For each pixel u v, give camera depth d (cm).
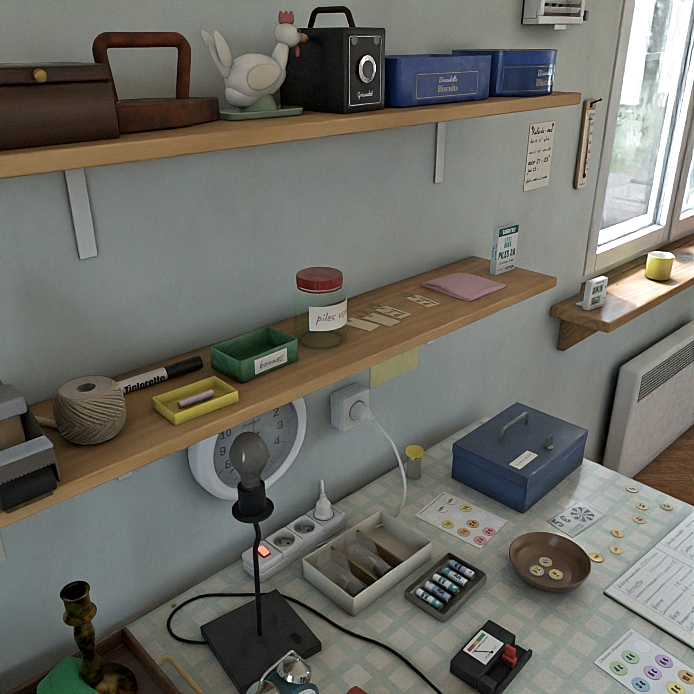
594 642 107.3
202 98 81.1
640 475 274.2
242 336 102.8
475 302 124.7
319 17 104.1
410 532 126.3
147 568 113.5
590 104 165.0
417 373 150.1
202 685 100.5
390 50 116.1
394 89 97.0
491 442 143.9
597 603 114.7
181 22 89.5
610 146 182.1
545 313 182.6
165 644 107.3
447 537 129.9
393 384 145.3
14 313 85.9
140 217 93.7
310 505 138.2
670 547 126.1
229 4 93.3
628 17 168.6
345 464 142.1
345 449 140.6
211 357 99.3
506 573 121.1
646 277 204.2
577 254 185.0
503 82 113.6
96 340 94.7
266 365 98.1
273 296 114.6
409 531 126.5
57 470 72.4
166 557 115.7
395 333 111.9
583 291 193.4
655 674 101.7
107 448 81.0
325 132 84.7
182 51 78.5
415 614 112.6
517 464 136.4
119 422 81.9
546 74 115.2
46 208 84.7
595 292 178.4
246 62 83.6
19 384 89.1
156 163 93.0
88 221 88.4
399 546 127.2
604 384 225.6
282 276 114.7
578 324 186.1
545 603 114.7
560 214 172.3
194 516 117.3
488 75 108.1
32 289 86.5
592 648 106.3
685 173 219.8
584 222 182.3
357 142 117.3
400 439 153.3
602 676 101.7
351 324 115.2
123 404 83.0
